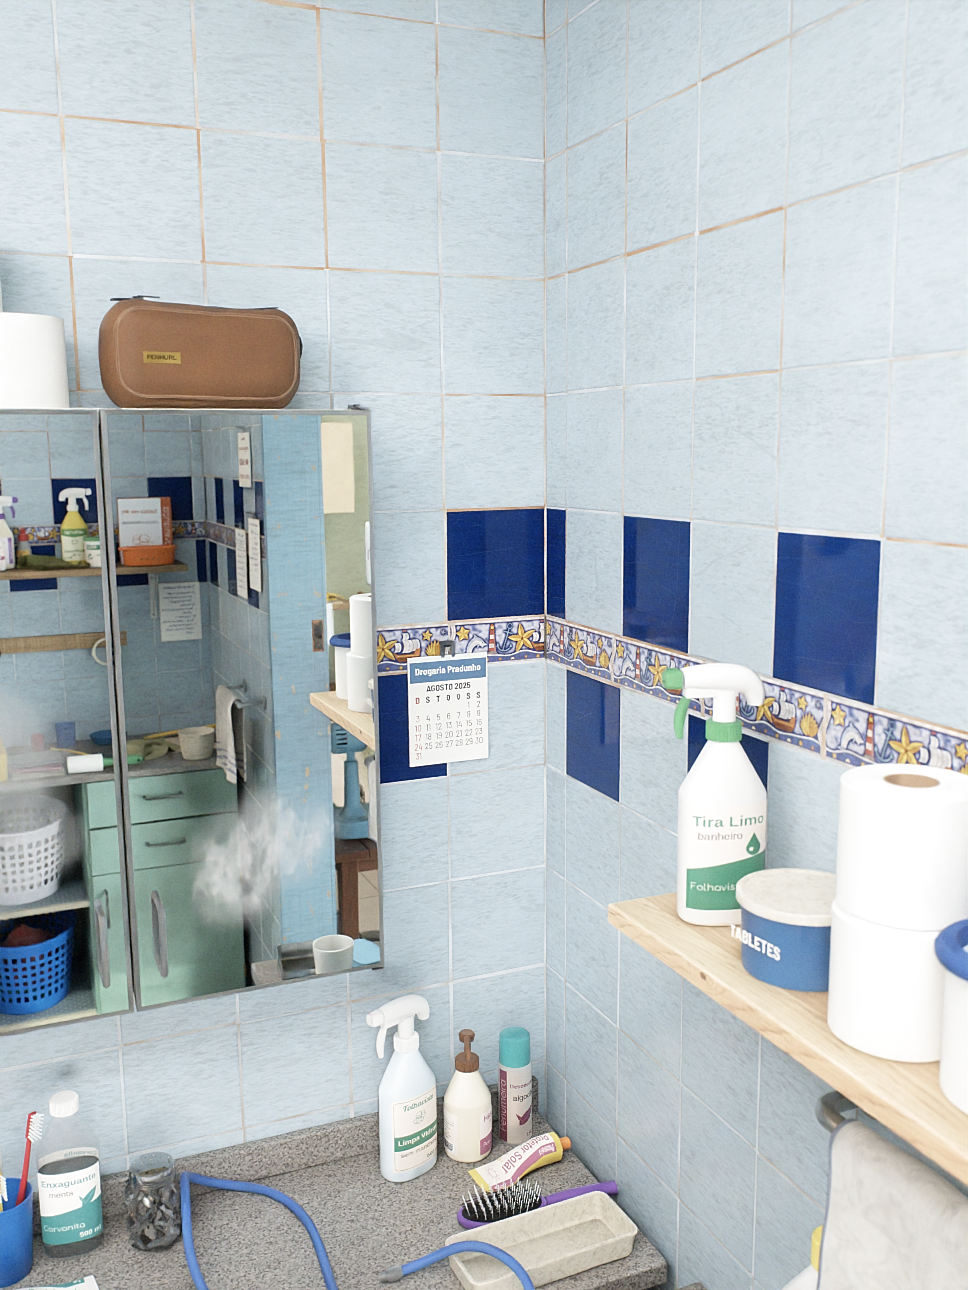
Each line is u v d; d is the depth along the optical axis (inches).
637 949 58.94
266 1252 57.53
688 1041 55.05
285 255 57.43
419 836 64.76
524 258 62.26
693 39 48.95
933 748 39.34
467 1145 64.24
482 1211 59.02
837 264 41.93
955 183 36.74
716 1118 53.31
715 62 47.66
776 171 44.65
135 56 53.56
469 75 59.68
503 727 65.81
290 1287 55.10
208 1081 62.04
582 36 57.36
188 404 52.84
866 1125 43.85
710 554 50.53
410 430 61.19
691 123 49.53
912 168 38.39
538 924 68.56
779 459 45.76
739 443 48.04
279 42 55.92
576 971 65.44
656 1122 58.39
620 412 56.64
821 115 42.15
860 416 41.42
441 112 59.40
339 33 56.90
